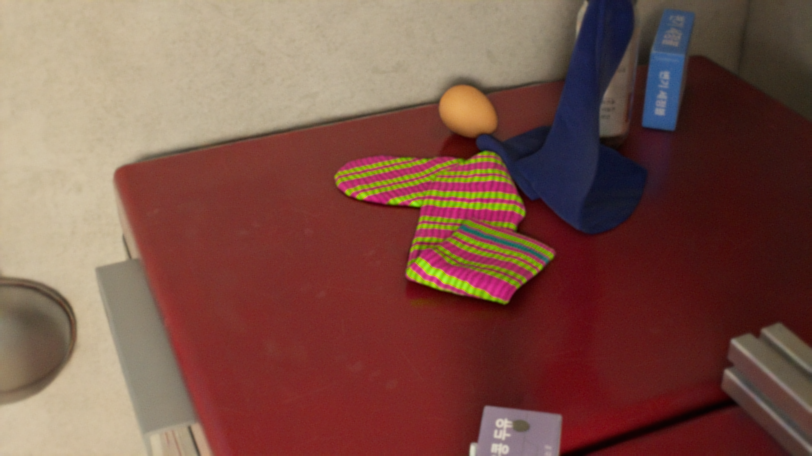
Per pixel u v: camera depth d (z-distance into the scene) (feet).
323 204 2.744
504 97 3.290
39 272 3.222
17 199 3.072
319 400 2.099
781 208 2.716
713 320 2.313
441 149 2.999
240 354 2.222
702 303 2.367
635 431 2.070
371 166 2.883
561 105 2.813
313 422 2.044
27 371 3.153
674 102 3.037
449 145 3.019
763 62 3.831
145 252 2.577
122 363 2.310
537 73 3.602
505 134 3.076
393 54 3.338
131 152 3.146
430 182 2.805
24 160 3.020
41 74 2.913
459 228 2.579
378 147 3.011
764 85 3.855
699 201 2.748
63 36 2.885
